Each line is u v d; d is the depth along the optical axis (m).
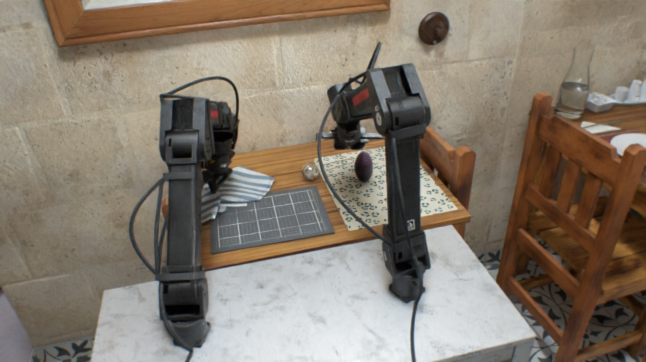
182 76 1.411
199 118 0.904
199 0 1.297
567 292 1.514
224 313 0.958
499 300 0.955
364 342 0.885
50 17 1.225
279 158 1.524
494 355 0.884
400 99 0.830
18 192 1.463
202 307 0.860
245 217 1.264
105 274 1.695
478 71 1.654
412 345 0.865
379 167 1.451
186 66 1.399
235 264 1.122
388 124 0.815
